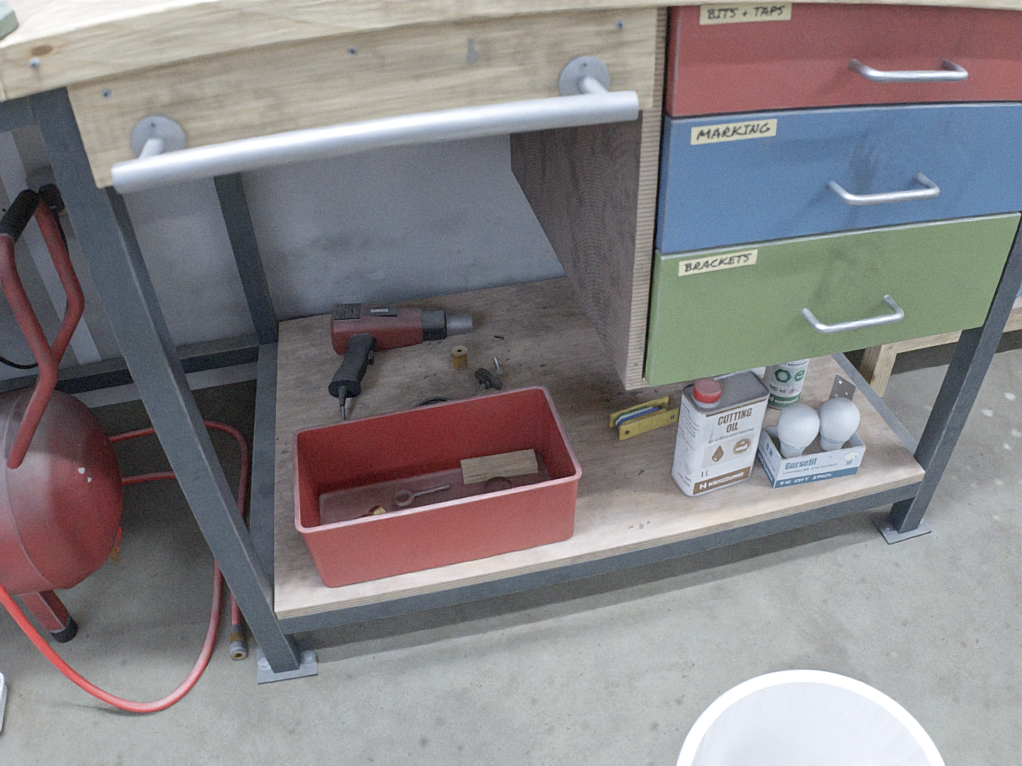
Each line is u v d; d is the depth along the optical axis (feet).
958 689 3.250
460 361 4.379
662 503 3.587
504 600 3.811
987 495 4.155
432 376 4.369
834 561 3.887
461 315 4.573
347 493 3.692
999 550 3.847
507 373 4.366
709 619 3.669
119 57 1.621
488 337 4.633
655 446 3.878
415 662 3.552
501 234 4.970
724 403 3.323
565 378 4.314
